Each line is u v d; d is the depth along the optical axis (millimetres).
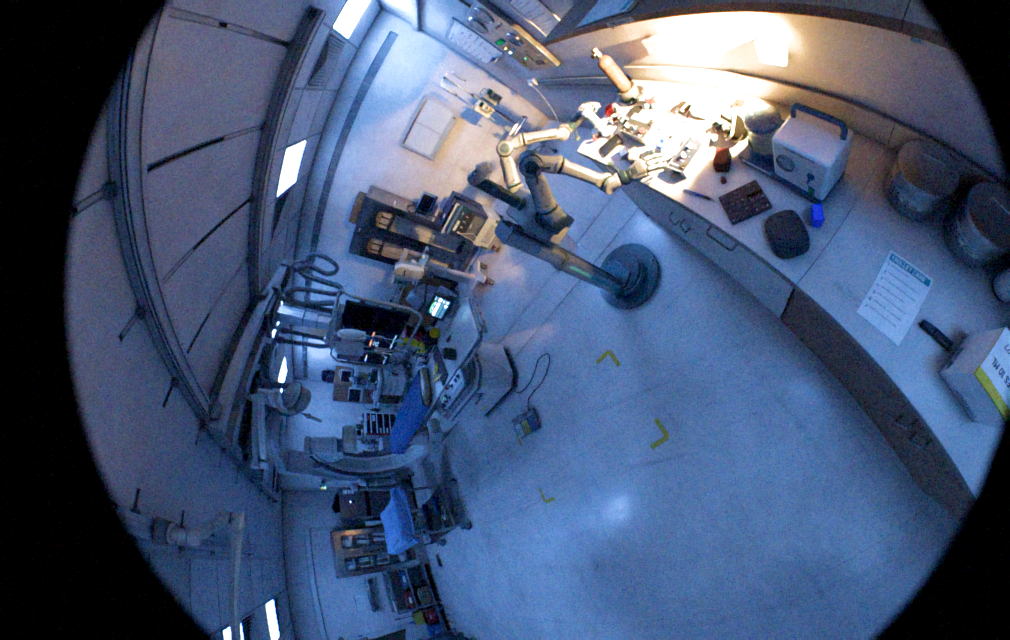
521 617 1608
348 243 3466
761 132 490
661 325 1659
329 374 4762
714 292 1431
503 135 3457
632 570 1196
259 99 823
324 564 2295
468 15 1232
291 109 1295
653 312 1727
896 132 238
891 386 303
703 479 1158
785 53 370
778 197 572
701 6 290
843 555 406
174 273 571
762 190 605
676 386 1474
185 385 657
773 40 363
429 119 2813
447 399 2044
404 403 2763
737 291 1321
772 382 1053
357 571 2403
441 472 3502
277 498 2170
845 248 412
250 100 743
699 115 794
